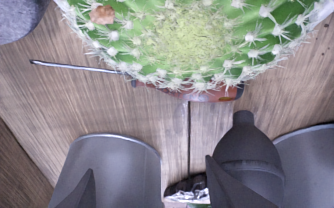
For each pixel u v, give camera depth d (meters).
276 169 0.245
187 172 0.396
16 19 0.189
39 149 0.382
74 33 0.237
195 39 0.066
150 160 0.338
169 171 0.396
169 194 0.414
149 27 0.066
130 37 0.071
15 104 0.314
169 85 0.086
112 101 0.297
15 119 0.335
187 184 0.393
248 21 0.065
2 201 0.336
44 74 0.275
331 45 0.225
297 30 0.079
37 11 0.186
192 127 0.319
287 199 0.282
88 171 0.227
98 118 0.320
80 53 0.253
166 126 0.321
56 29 0.235
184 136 0.333
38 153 0.390
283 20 0.068
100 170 0.308
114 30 0.071
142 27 0.067
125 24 0.066
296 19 0.070
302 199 0.272
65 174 0.321
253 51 0.071
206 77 0.081
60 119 0.327
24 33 0.197
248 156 0.246
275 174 0.243
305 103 0.277
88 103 0.302
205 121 0.310
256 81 0.261
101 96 0.293
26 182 0.388
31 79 0.282
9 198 0.350
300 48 0.230
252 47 0.071
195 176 0.394
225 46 0.069
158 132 0.331
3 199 0.338
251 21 0.065
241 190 0.186
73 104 0.306
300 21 0.069
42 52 0.255
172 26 0.065
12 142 0.356
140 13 0.063
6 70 0.275
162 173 0.402
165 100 0.290
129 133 0.337
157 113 0.306
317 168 0.277
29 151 0.388
